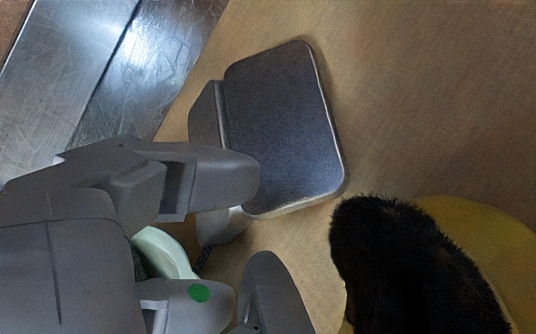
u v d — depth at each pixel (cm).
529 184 16.7
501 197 17.2
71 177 12.2
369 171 21.4
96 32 44.4
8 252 8.4
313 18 27.2
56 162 13.4
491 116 18.3
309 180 21.8
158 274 27.9
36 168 46.1
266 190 22.2
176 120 34.0
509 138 17.6
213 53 33.3
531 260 11.0
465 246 10.9
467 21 20.3
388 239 10.5
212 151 17.2
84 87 45.8
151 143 16.3
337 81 24.4
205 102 27.5
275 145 23.3
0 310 7.3
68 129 46.5
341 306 20.3
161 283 17.2
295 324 12.3
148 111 38.0
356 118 22.8
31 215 9.6
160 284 17.2
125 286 8.8
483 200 17.6
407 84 21.4
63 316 7.6
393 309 11.2
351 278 11.8
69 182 11.9
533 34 18.2
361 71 23.5
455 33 20.5
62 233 9.3
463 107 19.2
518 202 16.7
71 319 7.6
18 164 44.8
